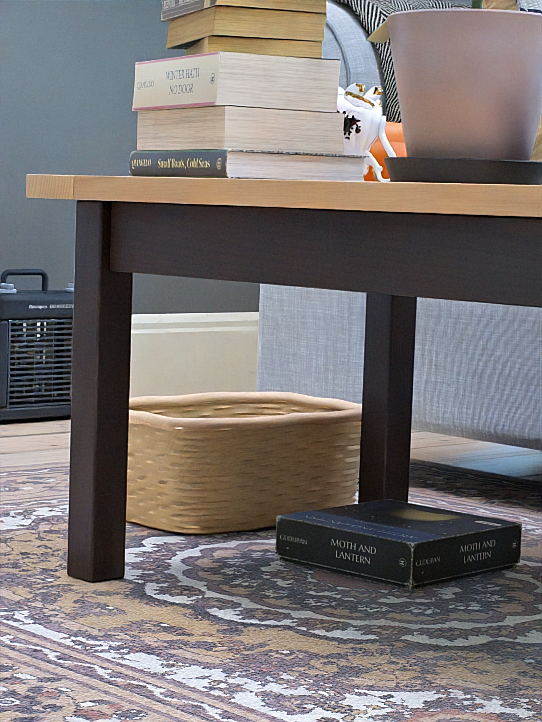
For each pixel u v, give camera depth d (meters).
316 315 2.457
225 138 1.641
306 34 1.675
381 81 2.381
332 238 1.532
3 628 1.587
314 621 1.657
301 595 1.765
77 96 3.297
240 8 1.653
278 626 1.632
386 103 2.375
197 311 3.544
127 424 1.800
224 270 1.638
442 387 2.378
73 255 3.324
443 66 1.490
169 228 1.694
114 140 3.365
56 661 1.481
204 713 1.347
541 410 2.255
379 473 2.075
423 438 3.067
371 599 1.759
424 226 1.452
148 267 1.720
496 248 1.397
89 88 3.314
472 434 2.345
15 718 1.316
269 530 2.111
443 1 2.600
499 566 1.904
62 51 3.265
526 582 1.867
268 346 2.532
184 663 1.490
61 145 3.282
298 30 1.672
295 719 1.340
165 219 1.698
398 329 2.061
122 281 1.779
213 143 1.661
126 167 3.390
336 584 1.823
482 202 1.355
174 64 1.723
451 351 2.364
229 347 3.584
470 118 1.495
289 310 2.497
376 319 2.069
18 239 3.236
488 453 2.909
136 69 1.806
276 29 1.666
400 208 1.418
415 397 2.415
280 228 1.580
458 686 1.449
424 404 2.403
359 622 1.660
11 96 3.198
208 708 1.360
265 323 2.535
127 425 1.800
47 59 3.244
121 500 1.804
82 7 3.286
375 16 2.407
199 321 3.530
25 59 3.211
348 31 2.383
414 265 1.462
